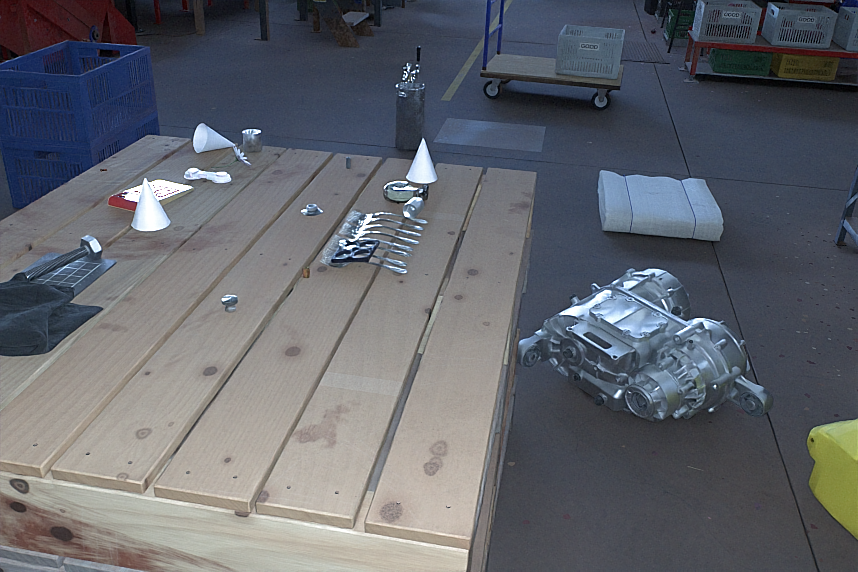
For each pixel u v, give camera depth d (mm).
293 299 1302
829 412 2307
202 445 971
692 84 5908
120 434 983
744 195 3868
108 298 1282
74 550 980
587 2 9454
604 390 2255
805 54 5731
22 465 931
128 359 1130
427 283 1372
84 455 946
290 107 4932
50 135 3189
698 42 5823
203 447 968
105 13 5776
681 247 3295
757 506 1947
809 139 4758
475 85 5619
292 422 1020
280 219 1591
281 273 1383
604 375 2255
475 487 924
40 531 975
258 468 938
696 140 4649
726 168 4220
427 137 4496
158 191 1655
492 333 1232
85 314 1219
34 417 1007
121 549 963
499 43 5615
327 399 1064
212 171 1818
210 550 935
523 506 1916
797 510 1960
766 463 2093
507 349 1398
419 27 7553
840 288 3018
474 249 1500
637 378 2132
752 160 4358
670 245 3309
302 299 1303
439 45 6828
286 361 1141
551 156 4283
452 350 1184
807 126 5011
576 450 2110
